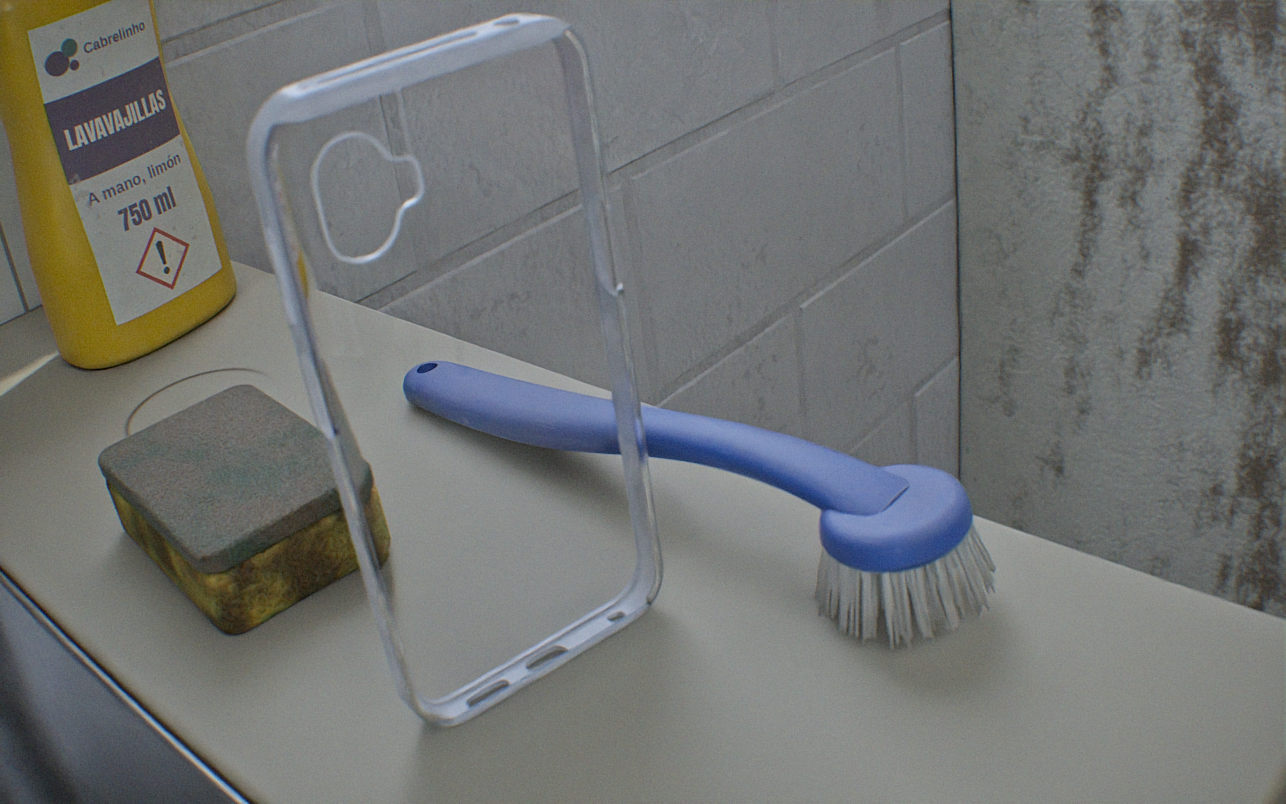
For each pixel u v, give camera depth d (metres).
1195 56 1.115
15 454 0.502
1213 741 0.291
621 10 0.931
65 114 0.510
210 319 0.594
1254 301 1.181
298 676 0.362
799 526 0.396
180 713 0.352
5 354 0.594
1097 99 1.209
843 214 1.220
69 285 0.537
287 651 0.372
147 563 0.421
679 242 1.046
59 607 0.404
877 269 1.292
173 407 0.520
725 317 1.117
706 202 1.060
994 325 1.419
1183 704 0.304
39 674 0.434
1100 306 1.311
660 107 0.989
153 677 0.367
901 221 1.306
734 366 1.146
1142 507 1.381
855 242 1.248
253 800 0.322
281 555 0.382
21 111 0.504
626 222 0.995
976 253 1.393
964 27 1.276
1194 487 1.321
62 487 0.473
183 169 0.564
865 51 1.187
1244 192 1.140
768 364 1.186
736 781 0.307
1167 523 1.366
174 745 0.341
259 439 0.421
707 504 0.413
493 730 0.334
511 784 0.315
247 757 0.333
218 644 0.378
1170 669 0.316
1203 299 1.221
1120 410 1.349
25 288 0.632
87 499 0.463
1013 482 1.498
